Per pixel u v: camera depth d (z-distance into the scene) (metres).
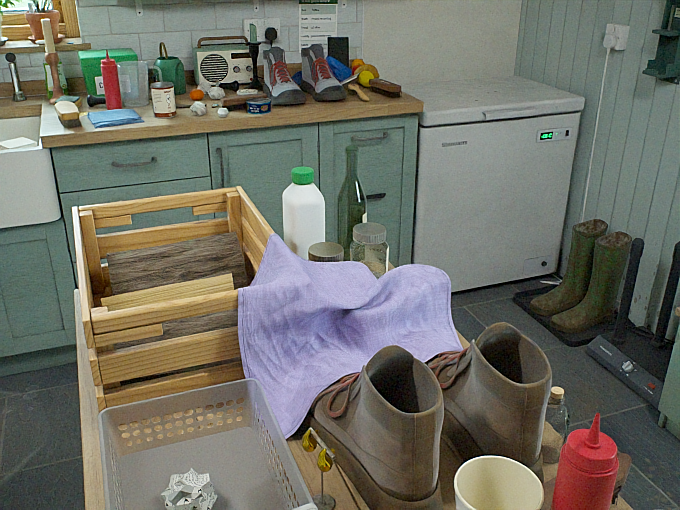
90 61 2.470
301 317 0.955
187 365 0.937
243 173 2.464
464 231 2.900
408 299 1.035
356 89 2.597
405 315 1.042
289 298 0.944
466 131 2.703
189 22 2.736
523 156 2.848
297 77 2.828
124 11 2.637
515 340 0.839
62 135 2.157
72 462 2.123
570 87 2.980
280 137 2.449
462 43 3.188
